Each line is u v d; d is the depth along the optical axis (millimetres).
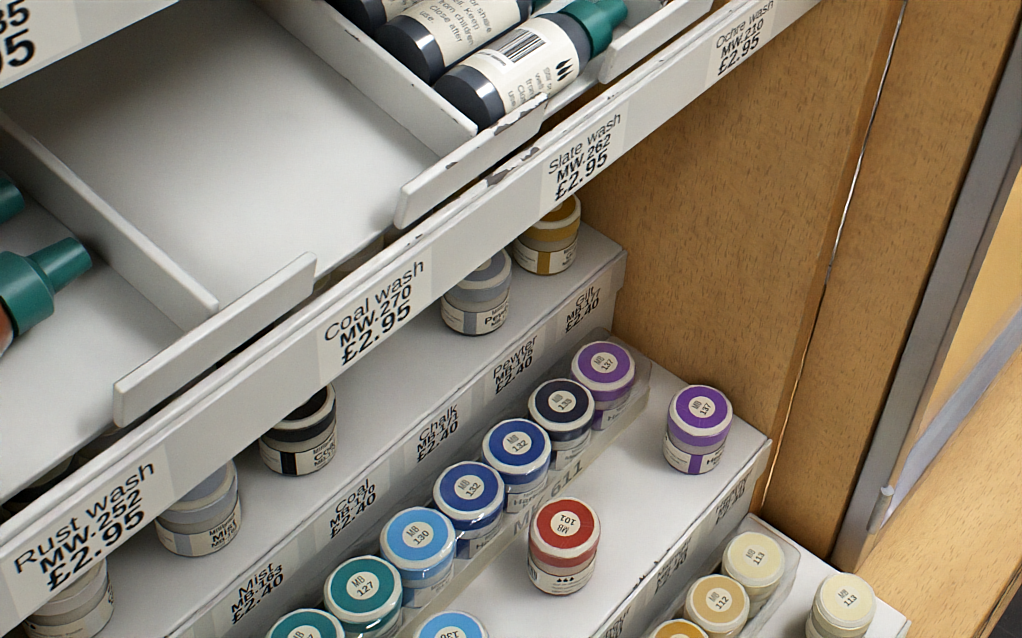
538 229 742
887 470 806
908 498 919
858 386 778
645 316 821
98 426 366
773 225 721
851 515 846
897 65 646
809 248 715
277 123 443
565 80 478
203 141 430
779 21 591
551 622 706
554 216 746
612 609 718
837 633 780
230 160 429
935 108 647
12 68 272
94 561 373
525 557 729
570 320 777
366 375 701
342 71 461
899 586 886
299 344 404
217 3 464
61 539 356
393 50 459
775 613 817
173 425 375
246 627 644
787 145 685
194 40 452
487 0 473
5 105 414
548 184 486
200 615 599
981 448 978
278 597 656
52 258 370
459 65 457
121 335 383
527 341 742
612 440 788
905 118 660
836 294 749
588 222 804
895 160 677
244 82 448
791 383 797
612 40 517
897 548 906
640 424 803
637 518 758
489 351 726
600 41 491
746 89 681
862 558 875
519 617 705
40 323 377
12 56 270
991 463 970
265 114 444
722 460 796
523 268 767
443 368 712
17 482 350
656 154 742
